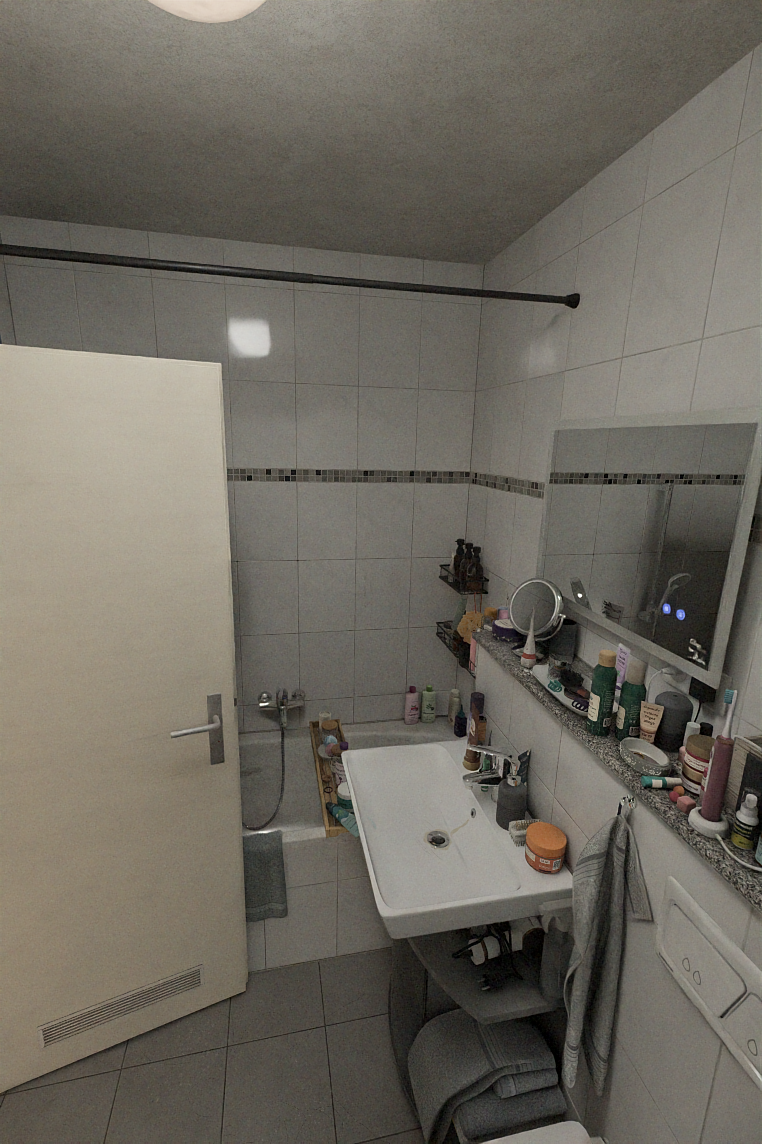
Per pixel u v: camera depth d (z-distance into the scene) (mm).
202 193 1572
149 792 1497
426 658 2505
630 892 1019
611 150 1297
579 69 1025
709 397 1071
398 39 959
